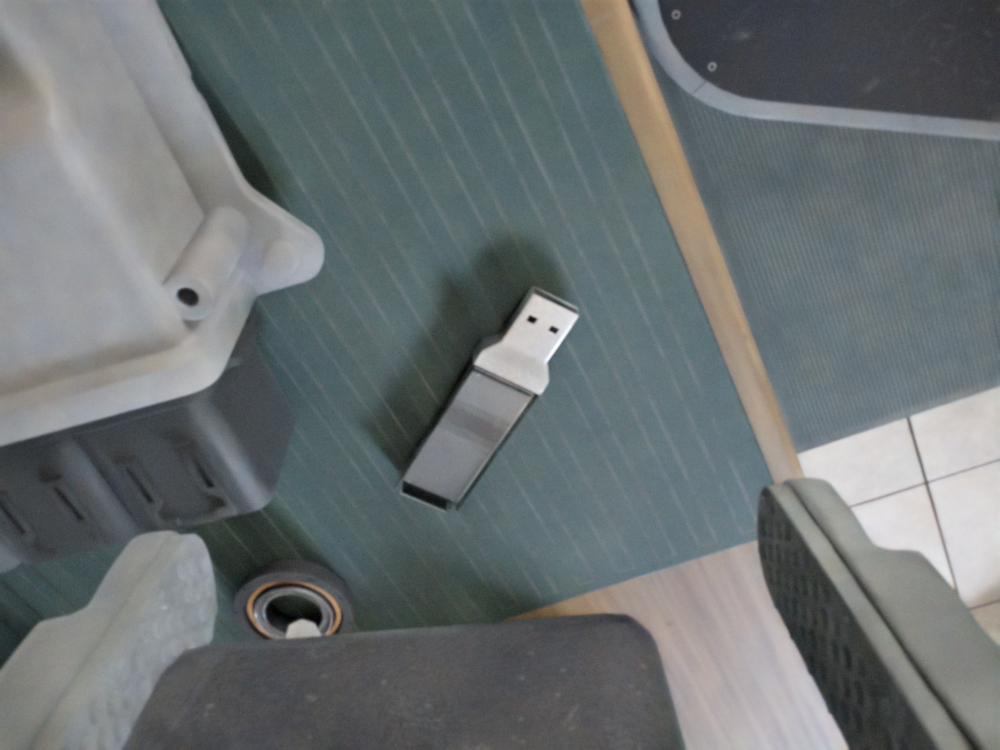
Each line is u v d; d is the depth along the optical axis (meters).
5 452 0.187
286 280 0.194
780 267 1.164
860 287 1.178
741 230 1.137
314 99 0.190
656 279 0.212
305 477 0.247
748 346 0.225
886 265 1.160
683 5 0.754
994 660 0.103
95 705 0.114
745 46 0.771
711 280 0.215
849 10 0.754
